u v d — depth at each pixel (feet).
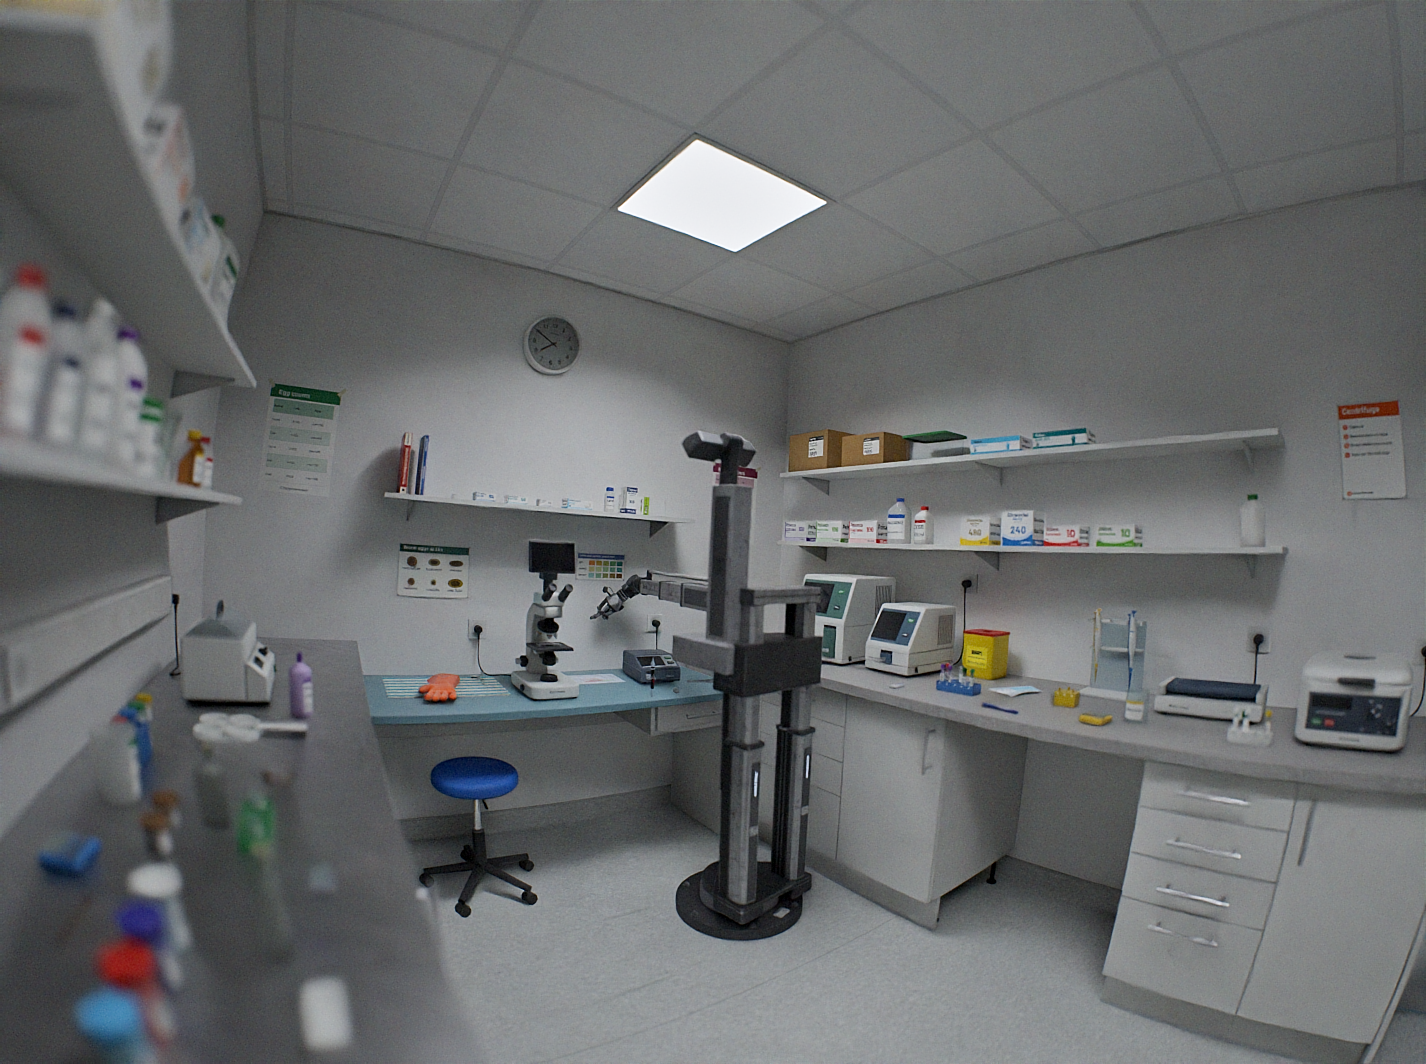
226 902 1.485
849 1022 4.474
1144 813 4.389
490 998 4.242
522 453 8.519
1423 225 3.977
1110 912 5.967
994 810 6.833
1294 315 5.239
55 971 0.689
